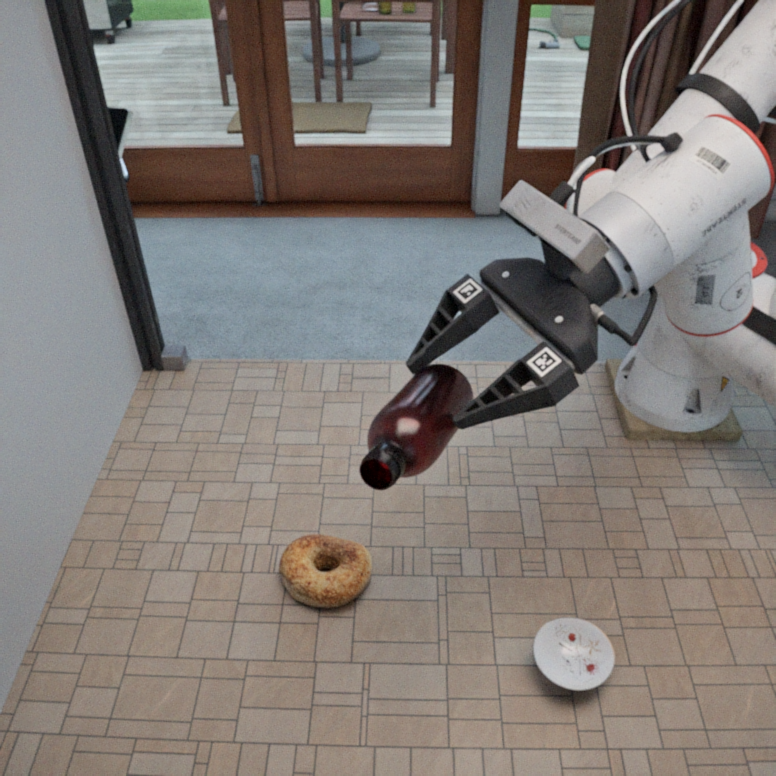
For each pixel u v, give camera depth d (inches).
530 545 32.29
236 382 40.75
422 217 119.45
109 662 28.17
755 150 21.60
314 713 26.66
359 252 111.34
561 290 22.18
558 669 27.22
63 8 29.49
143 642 28.83
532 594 30.40
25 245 28.33
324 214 120.22
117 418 37.91
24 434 28.48
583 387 40.21
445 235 115.04
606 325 21.58
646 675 27.61
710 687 27.18
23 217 28.13
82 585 30.83
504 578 31.01
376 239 114.25
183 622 29.51
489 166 114.65
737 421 37.06
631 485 34.85
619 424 38.00
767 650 28.26
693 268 23.94
